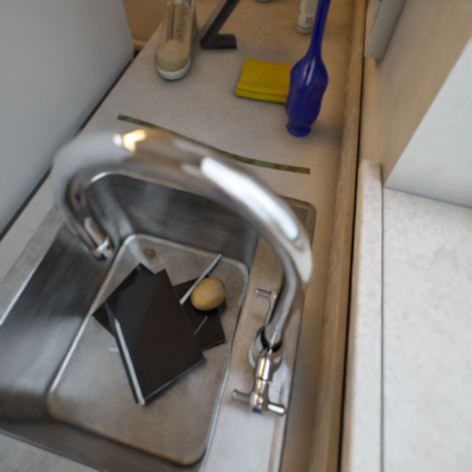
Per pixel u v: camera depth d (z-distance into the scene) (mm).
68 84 708
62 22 656
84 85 759
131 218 726
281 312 267
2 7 527
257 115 717
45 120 665
